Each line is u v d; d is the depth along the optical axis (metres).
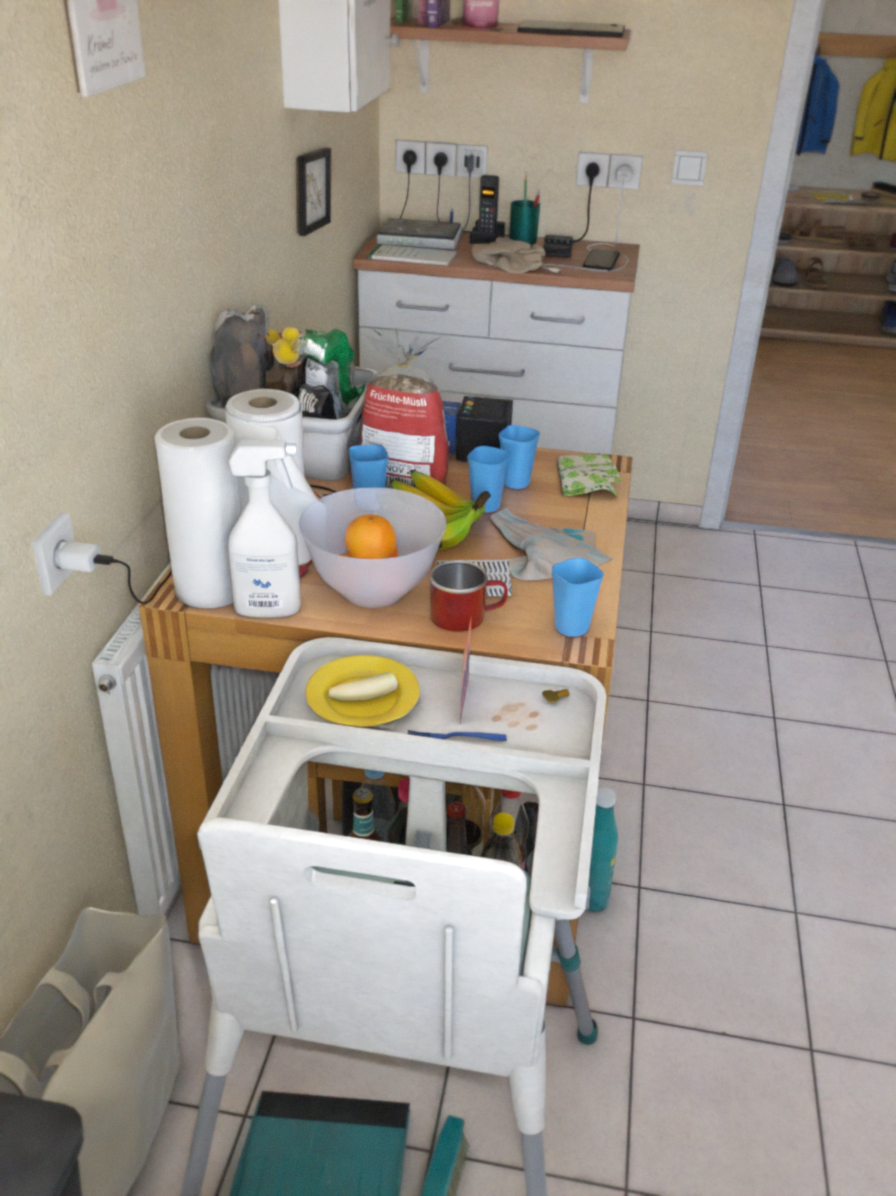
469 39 2.613
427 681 1.529
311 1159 1.689
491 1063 1.238
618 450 3.326
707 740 2.550
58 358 1.438
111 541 1.655
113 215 1.540
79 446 1.522
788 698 2.693
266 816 1.300
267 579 1.558
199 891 1.937
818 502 3.567
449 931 1.074
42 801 1.543
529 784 1.371
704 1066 1.845
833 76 4.522
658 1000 1.951
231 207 1.971
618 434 3.298
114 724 1.666
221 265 1.956
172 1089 1.782
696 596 3.069
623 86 2.790
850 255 4.914
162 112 1.655
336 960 1.158
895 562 3.259
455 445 2.068
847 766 2.489
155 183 1.659
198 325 1.885
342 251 2.732
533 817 2.062
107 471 1.614
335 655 1.574
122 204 1.563
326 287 2.630
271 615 1.593
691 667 2.787
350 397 2.002
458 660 1.540
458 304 2.808
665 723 2.597
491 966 1.113
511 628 1.595
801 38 2.660
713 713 2.634
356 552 1.588
